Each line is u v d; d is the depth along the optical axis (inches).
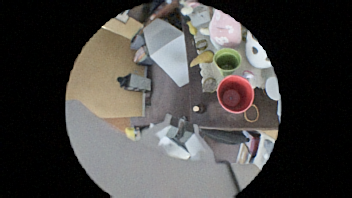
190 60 13.05
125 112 61.46
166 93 58.65
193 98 12.80
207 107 11.20
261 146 9.68
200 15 9.70
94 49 31.09
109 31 35.82
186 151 15.93
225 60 8.07
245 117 7.30
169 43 17.60
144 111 78.76
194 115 12.62
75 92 25.50
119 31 42.03
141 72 75.46
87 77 32.10
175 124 2.57
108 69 45.85
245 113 7.43
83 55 25.01
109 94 49.01
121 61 54.79
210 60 9.21
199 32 11.14
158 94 64.86
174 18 35.61
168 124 2.43
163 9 23.19
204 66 11.33
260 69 5.44
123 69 57.81
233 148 27.82
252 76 5.88
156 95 66.62
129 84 51.86
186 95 47.34
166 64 25.93
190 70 13.13
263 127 5.47
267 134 8.16
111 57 45.86
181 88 49.82
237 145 26.71
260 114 5.92
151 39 22.51
